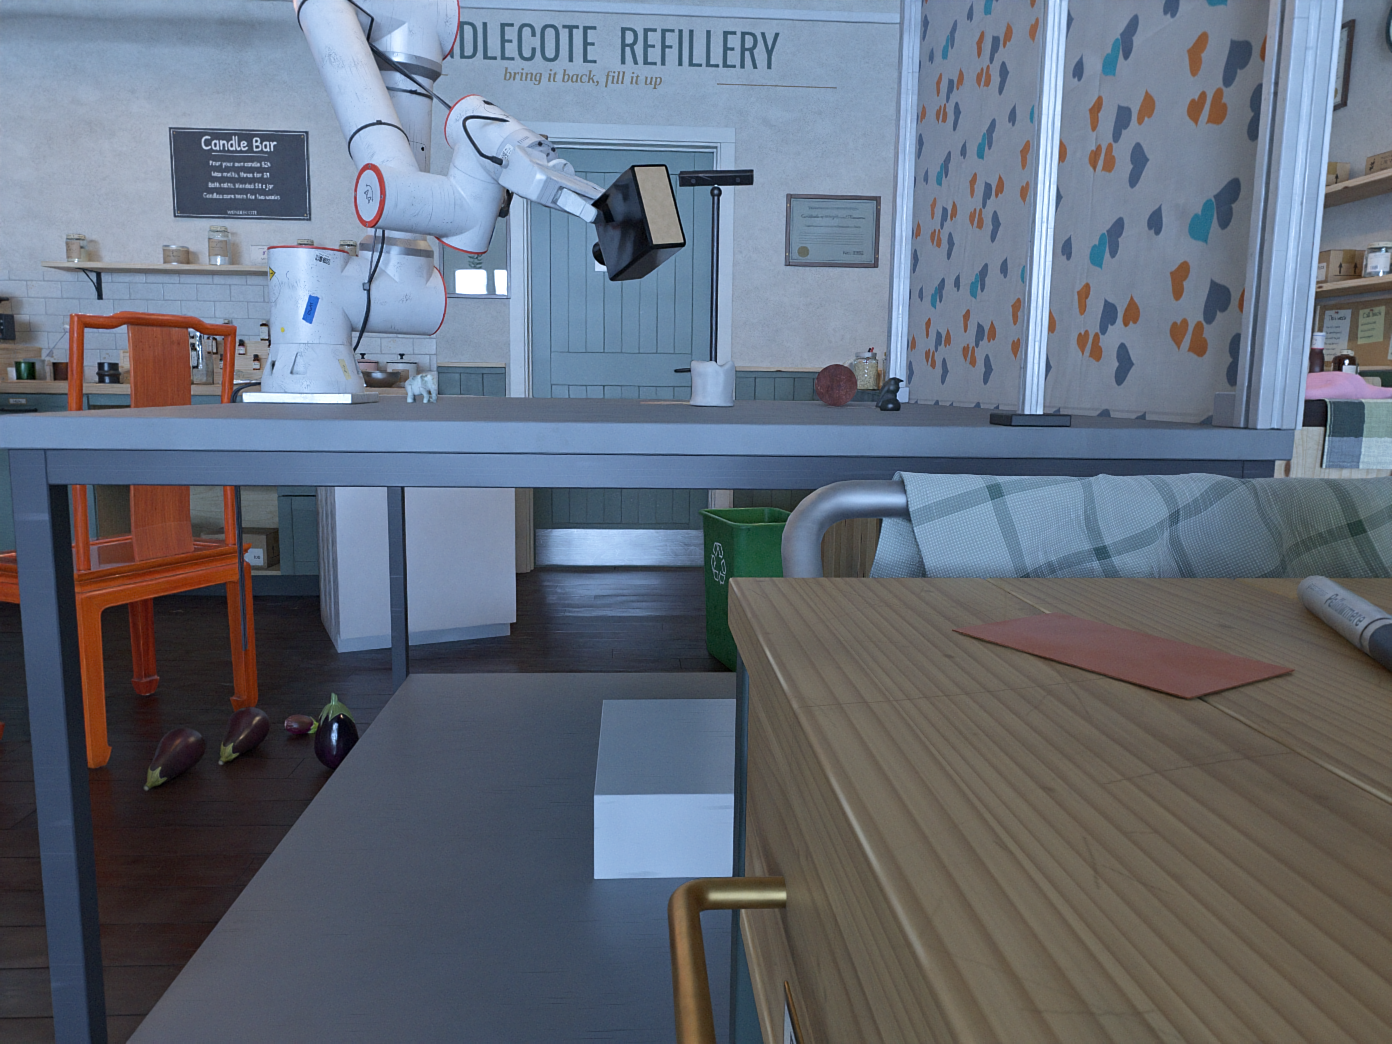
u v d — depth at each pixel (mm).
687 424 930
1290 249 950
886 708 259
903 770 218
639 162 4775
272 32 4502
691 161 4790
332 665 3265
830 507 478
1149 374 1240
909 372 2318
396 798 1686
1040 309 970
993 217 1782
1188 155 1156
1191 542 498
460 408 1325
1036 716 255
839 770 217
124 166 4540
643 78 4629
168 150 4543
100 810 2151
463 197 1314
